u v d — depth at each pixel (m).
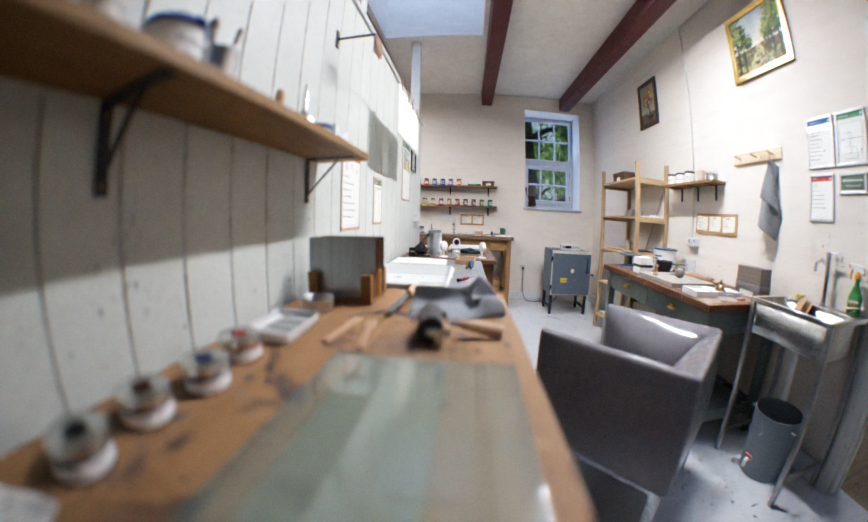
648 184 2.823
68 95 0.213
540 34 2.759
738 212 1.585
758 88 1.213
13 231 0.164
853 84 0.513
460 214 4.945
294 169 0.886
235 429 0.306
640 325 1.400
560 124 4.965
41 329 0.201
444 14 2.953
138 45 0.196
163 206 0.425
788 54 0.876
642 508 1.011
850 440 0.509
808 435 0.780
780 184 1.154
